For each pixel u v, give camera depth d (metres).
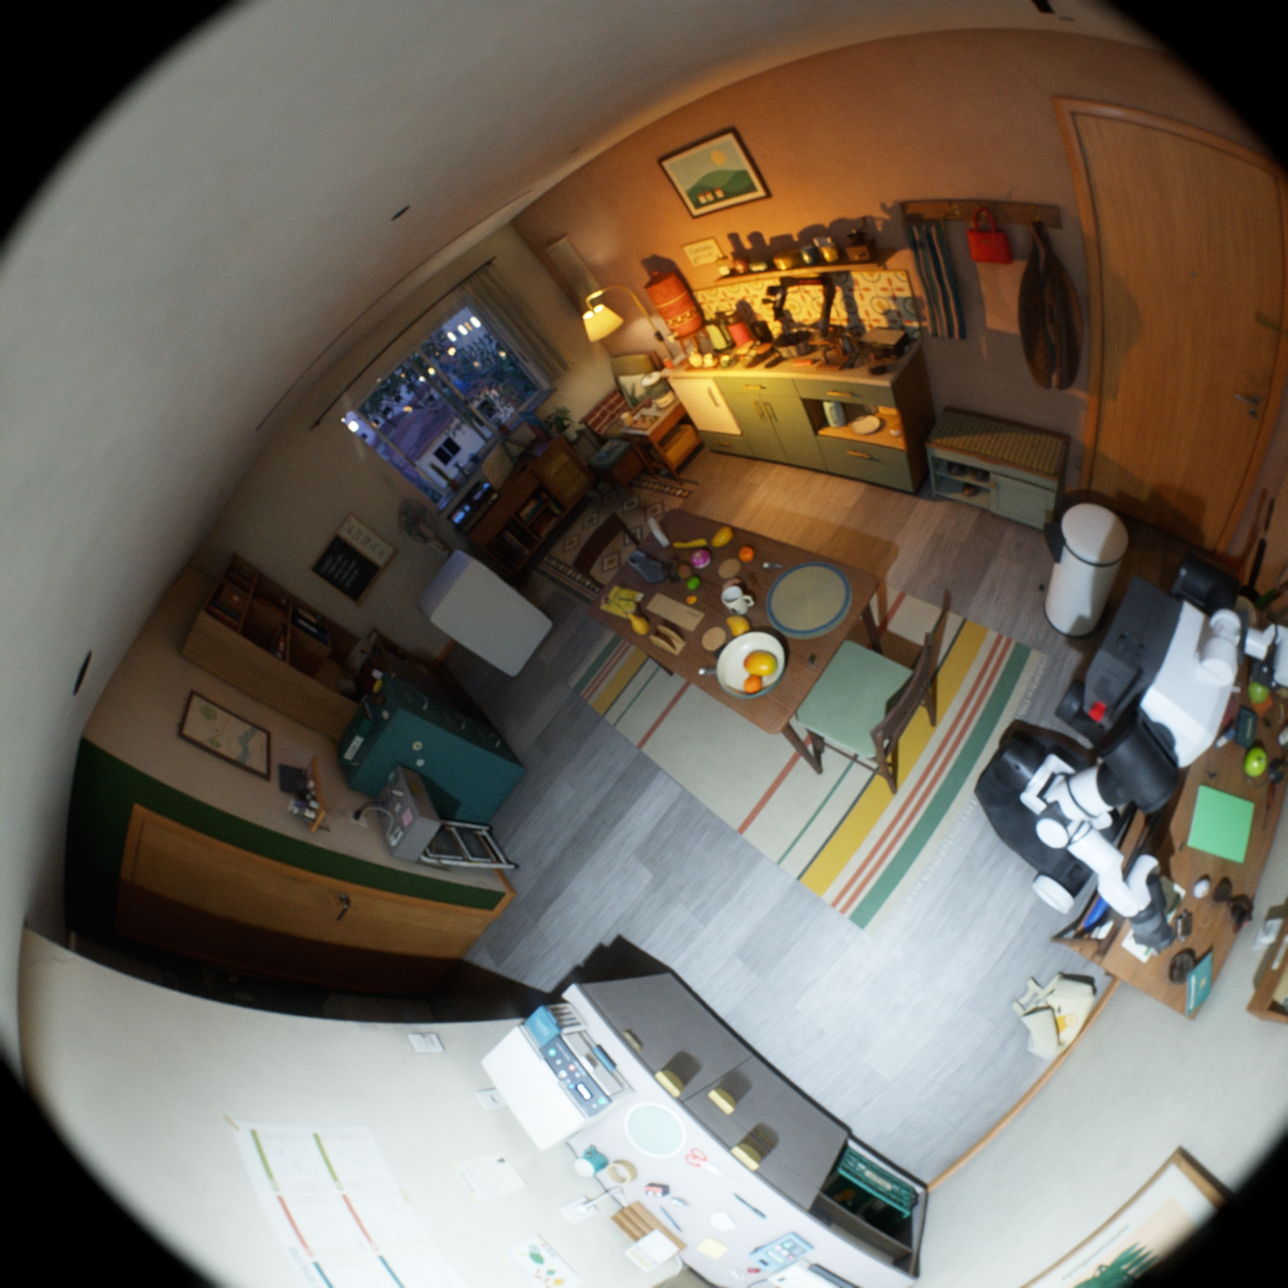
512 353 3.550
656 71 0.599
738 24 0.371
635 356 3.583
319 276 0.660
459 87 0.281
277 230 0.321
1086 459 1.766
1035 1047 0.981
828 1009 1.560
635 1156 0.930
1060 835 0.697
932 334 1.840
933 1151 0.968
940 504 2.481
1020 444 1.862
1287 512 0.718
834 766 2.109
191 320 0.307
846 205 1.518
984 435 1.998
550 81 0.418
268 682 2.112
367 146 0.293
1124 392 1.303
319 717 2.404
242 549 2.668
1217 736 0.719
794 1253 0.525
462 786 2.743
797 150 1.348
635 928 2.157
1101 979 1.034
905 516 2.569
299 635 2.704
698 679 1.799
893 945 1.584
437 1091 0.956
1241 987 0.300
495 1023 1.462
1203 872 0.601
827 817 2.007
